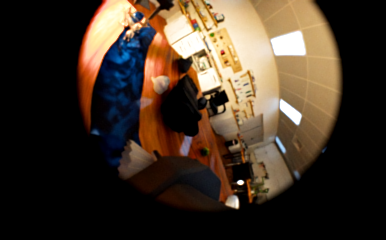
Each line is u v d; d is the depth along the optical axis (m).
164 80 0.217
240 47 2.147
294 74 1.425
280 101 2.453
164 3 0.117
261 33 1.929
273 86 2.388
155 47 0.277
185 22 1.578
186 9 1.866
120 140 0.065
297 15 0.615
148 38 0.241
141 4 0.867
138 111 0.137
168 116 0.195
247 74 2.347
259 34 1.949
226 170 1.742
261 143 3.432
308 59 0.840
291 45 1.189
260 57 2.164
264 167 2.234
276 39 1.621
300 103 1.341
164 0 0.111
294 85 1.518
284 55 1.588
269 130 3.056
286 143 2.040
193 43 1.697
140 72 0.180
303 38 0.769
